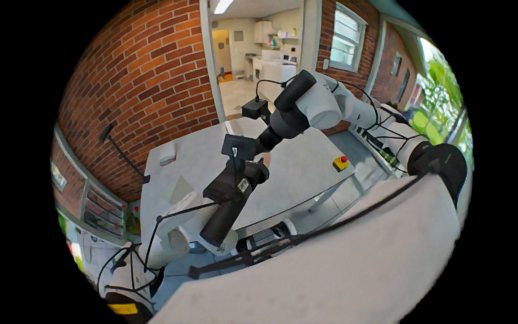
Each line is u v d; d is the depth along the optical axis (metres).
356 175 1.547
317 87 0.200
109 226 0.887
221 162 0.706
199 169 0.677
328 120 0.210
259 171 0.323
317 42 0.763
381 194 0.066
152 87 0.602
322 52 0.869
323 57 0.918
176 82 0.682
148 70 0.492
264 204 0.559
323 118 0.205
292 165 0.690
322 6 0.427
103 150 0.597
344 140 1.997
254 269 0.052
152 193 0.569
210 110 0.989
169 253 0.159
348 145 1.921
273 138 0.329
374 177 1.509
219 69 4.458
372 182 1.459
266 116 0.325
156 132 0.874
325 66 1.006
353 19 0.557
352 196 1.358
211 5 0.949
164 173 0.657
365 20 0.467
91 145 0.453
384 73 1.278
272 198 0.576
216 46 3.580
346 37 0.799
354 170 0.661
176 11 0.251
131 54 0.311
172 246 0.167
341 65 1.177
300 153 0.743
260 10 1.625
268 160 0.490
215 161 0.711
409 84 1.899
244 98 2.947
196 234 0.170
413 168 0.091
